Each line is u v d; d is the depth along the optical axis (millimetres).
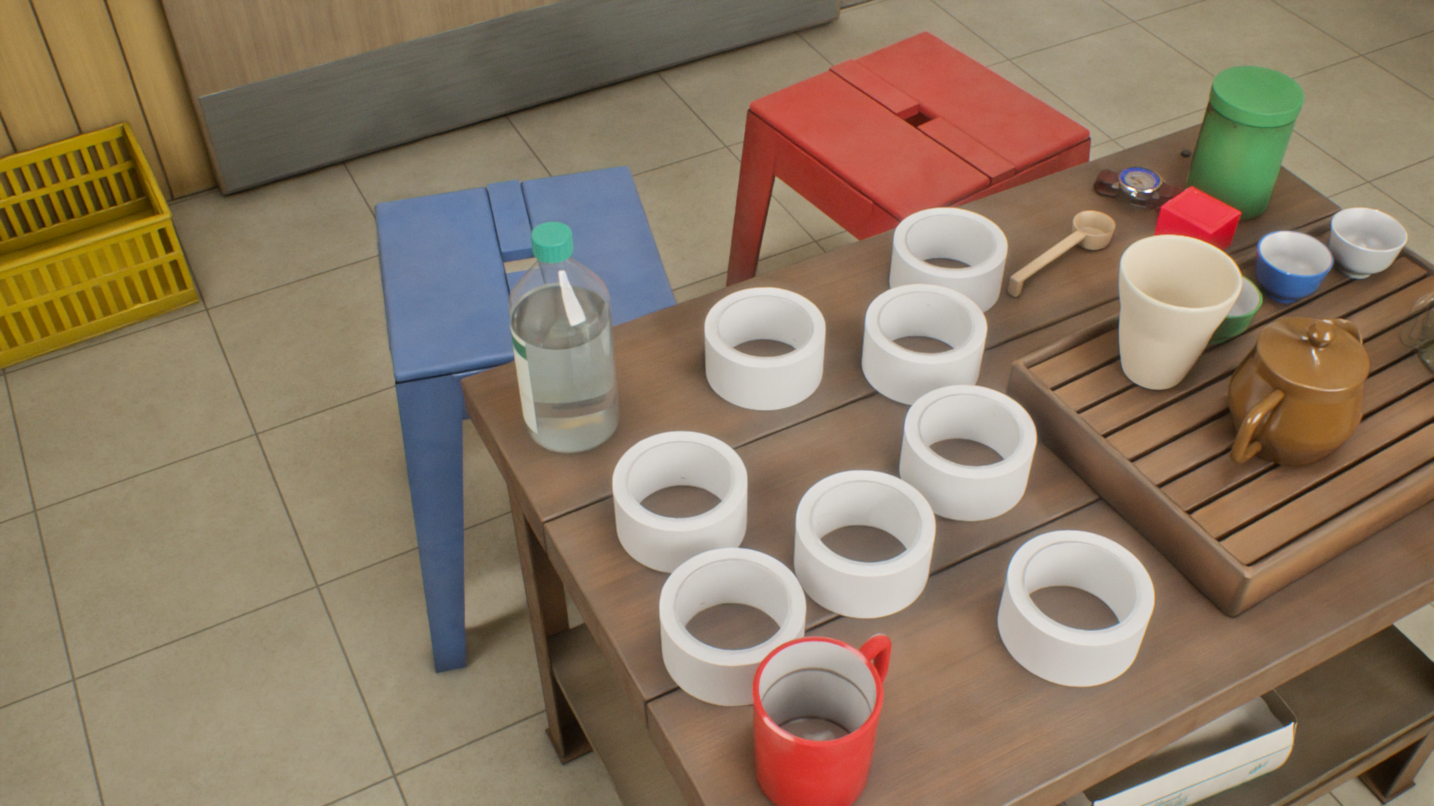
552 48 2398
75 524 1793
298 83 2214
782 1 2566
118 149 2178
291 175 2316
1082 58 2570
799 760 833
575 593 1040
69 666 1635
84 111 2132
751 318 1189
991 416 1091
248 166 2266
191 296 2093
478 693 1602
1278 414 993
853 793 877
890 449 1113
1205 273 1068
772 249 2177
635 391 1165
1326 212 1328
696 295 2101
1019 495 1064
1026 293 1248
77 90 2105
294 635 1663
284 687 1611
